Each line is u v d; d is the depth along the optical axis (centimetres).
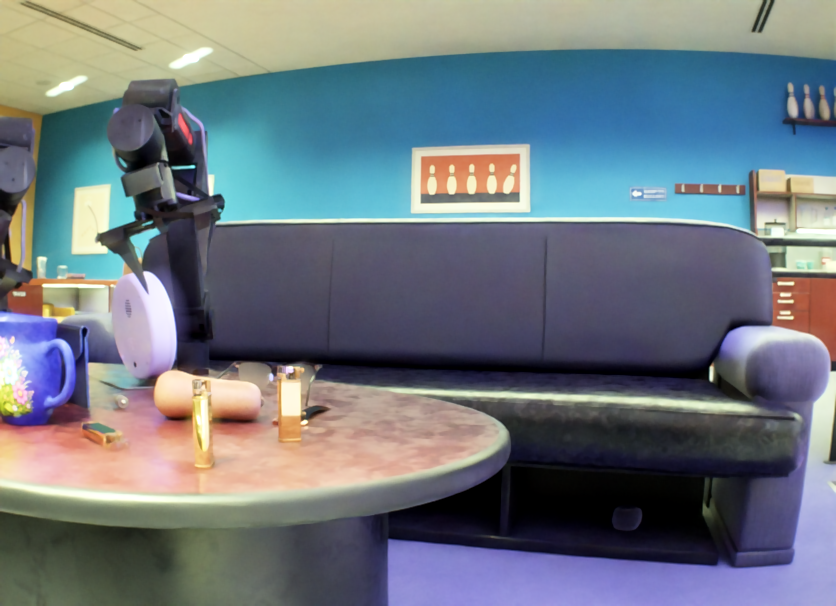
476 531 185.8
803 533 172.2
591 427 160.8
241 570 64.4
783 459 136.5
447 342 224.5
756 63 611.8
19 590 65.2
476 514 201.3
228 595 63.7
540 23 597.4
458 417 90.5
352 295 231.7
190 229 113.2
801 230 584.4
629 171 650.5
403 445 73.6
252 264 236.7
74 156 840.7
